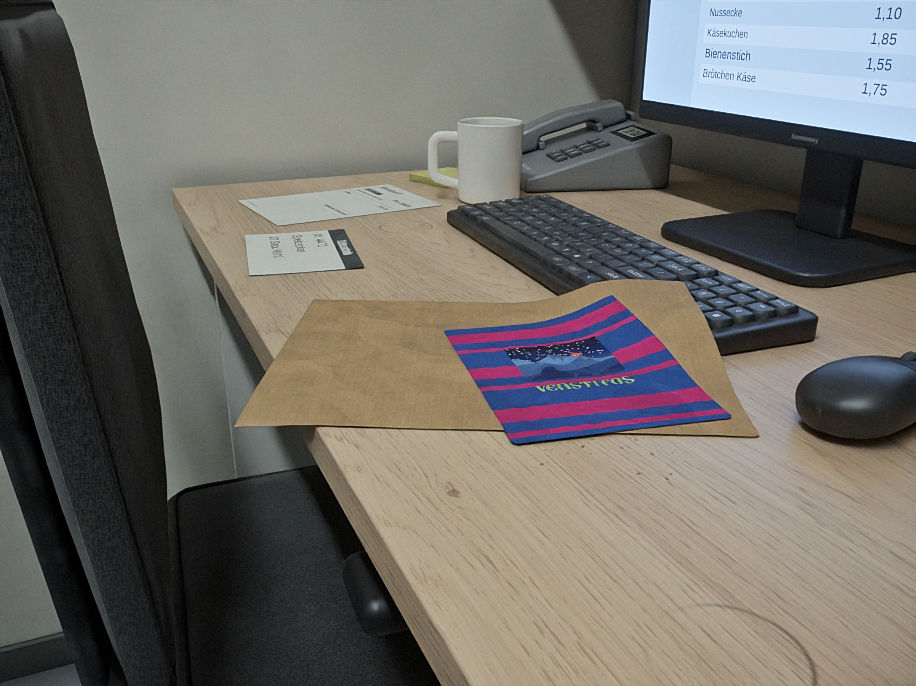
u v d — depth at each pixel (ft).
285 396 1.721
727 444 1.554
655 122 4.405
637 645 1.065
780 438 1.576
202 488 3.187
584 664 1.034
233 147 3.814
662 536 1.284
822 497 1.388
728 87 2.922
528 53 4.237
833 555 1.241
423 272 2.540
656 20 3.199
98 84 3.506
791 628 1.095
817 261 2.520
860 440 1.571
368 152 4.078
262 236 2.913
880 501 1.377
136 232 3.771
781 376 1.840
